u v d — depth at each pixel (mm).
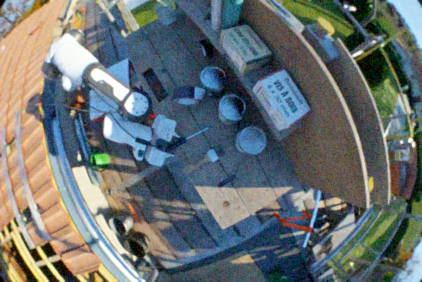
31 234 351
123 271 775
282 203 1461
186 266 1429
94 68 272
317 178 444
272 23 260
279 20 234
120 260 826
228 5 254
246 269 1416
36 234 391
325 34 206
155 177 1474
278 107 319
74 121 1398
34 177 543
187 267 1428
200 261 1433
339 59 241
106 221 1266
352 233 1027
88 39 1559
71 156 1208
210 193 628
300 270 1410
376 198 249
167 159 1481
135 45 657
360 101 242
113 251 831
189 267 1428
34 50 576
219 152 623
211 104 642
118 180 1472
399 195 651
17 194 375
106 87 305
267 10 238
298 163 550
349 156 252
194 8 405
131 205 1461
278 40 288
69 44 212
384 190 210
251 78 393
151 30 661
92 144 1487
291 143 535
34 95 612
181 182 1472
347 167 270
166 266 1427
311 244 1432
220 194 628
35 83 619
